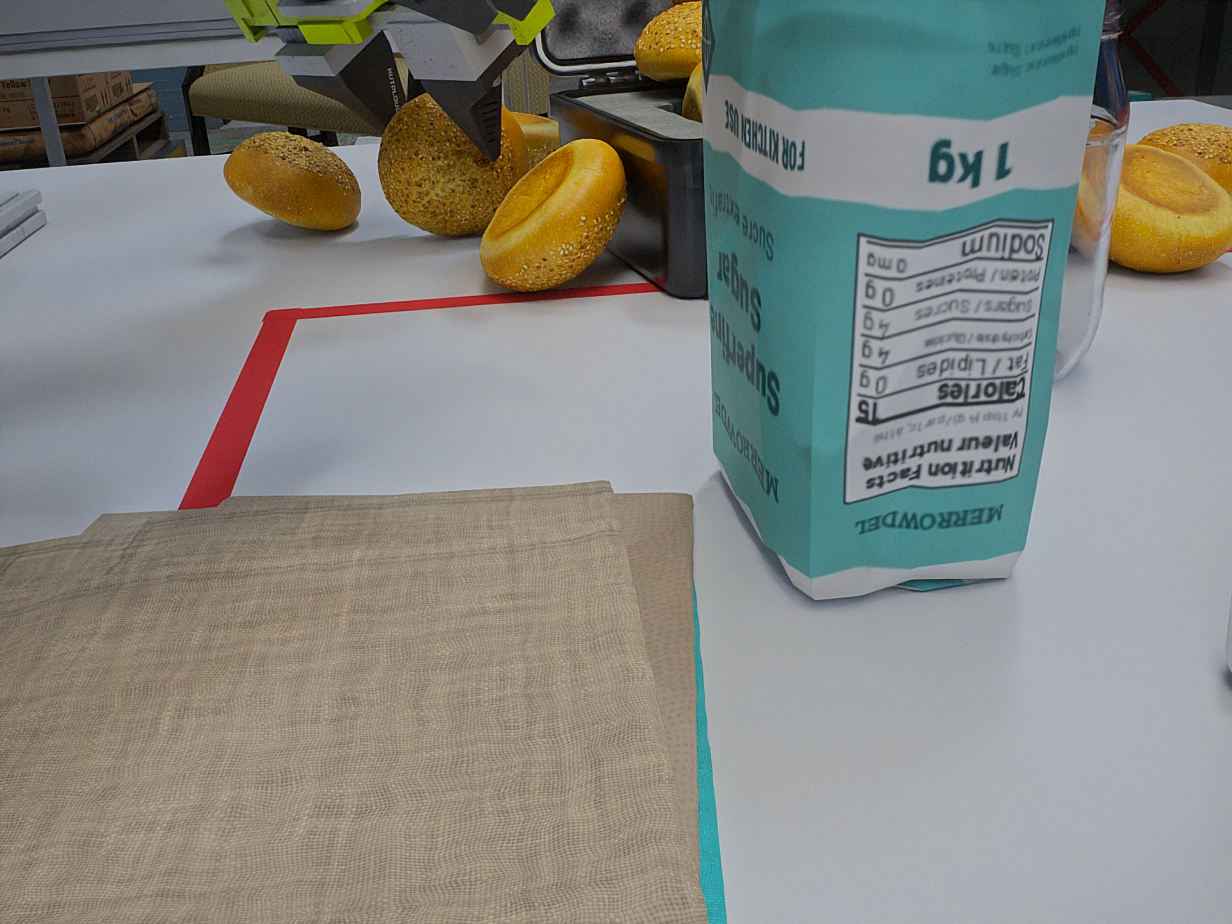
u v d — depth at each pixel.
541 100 3.950
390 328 0.455
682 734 0.206
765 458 0.262
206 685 0.223
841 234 0.219
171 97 5.918
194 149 4.387
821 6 0.203
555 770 0.197
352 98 0.547
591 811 0.186
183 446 0.359
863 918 0.182
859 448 0.239
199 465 0.345
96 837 0.185
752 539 0.293
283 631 0.240
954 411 0.241
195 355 0.435
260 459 0.348
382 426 0.367
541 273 0.467
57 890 0.172
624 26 0.596
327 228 0.588
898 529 0.253
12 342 0.459
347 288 0.507
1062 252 0.233
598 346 0.427
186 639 0.238
